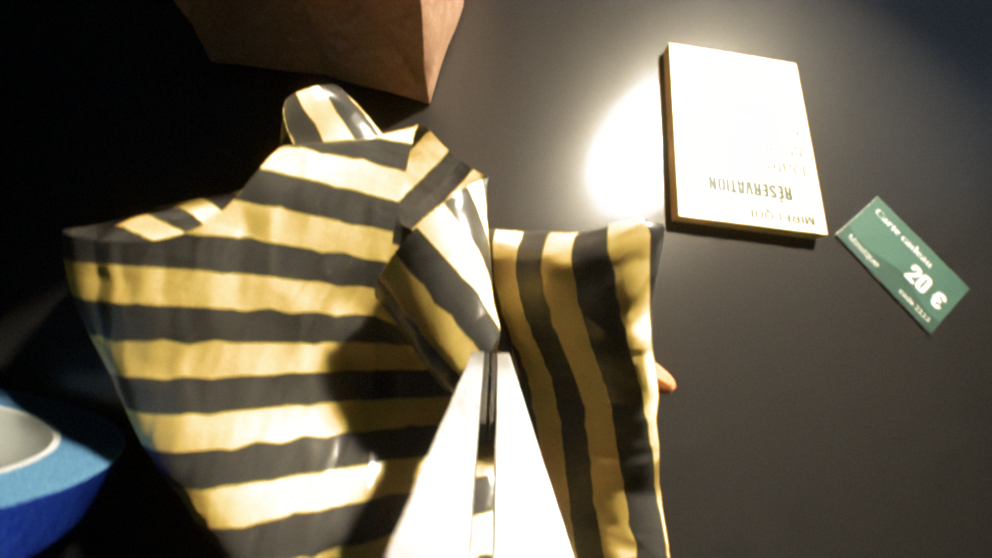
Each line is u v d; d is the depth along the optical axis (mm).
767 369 186
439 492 66
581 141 216
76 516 117
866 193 223
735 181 207
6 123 190
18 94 195
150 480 151
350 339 146
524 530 60
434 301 118
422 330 121
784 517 167
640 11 250
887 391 188
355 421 143
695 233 205
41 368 159
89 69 203
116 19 214
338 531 118
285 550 113
